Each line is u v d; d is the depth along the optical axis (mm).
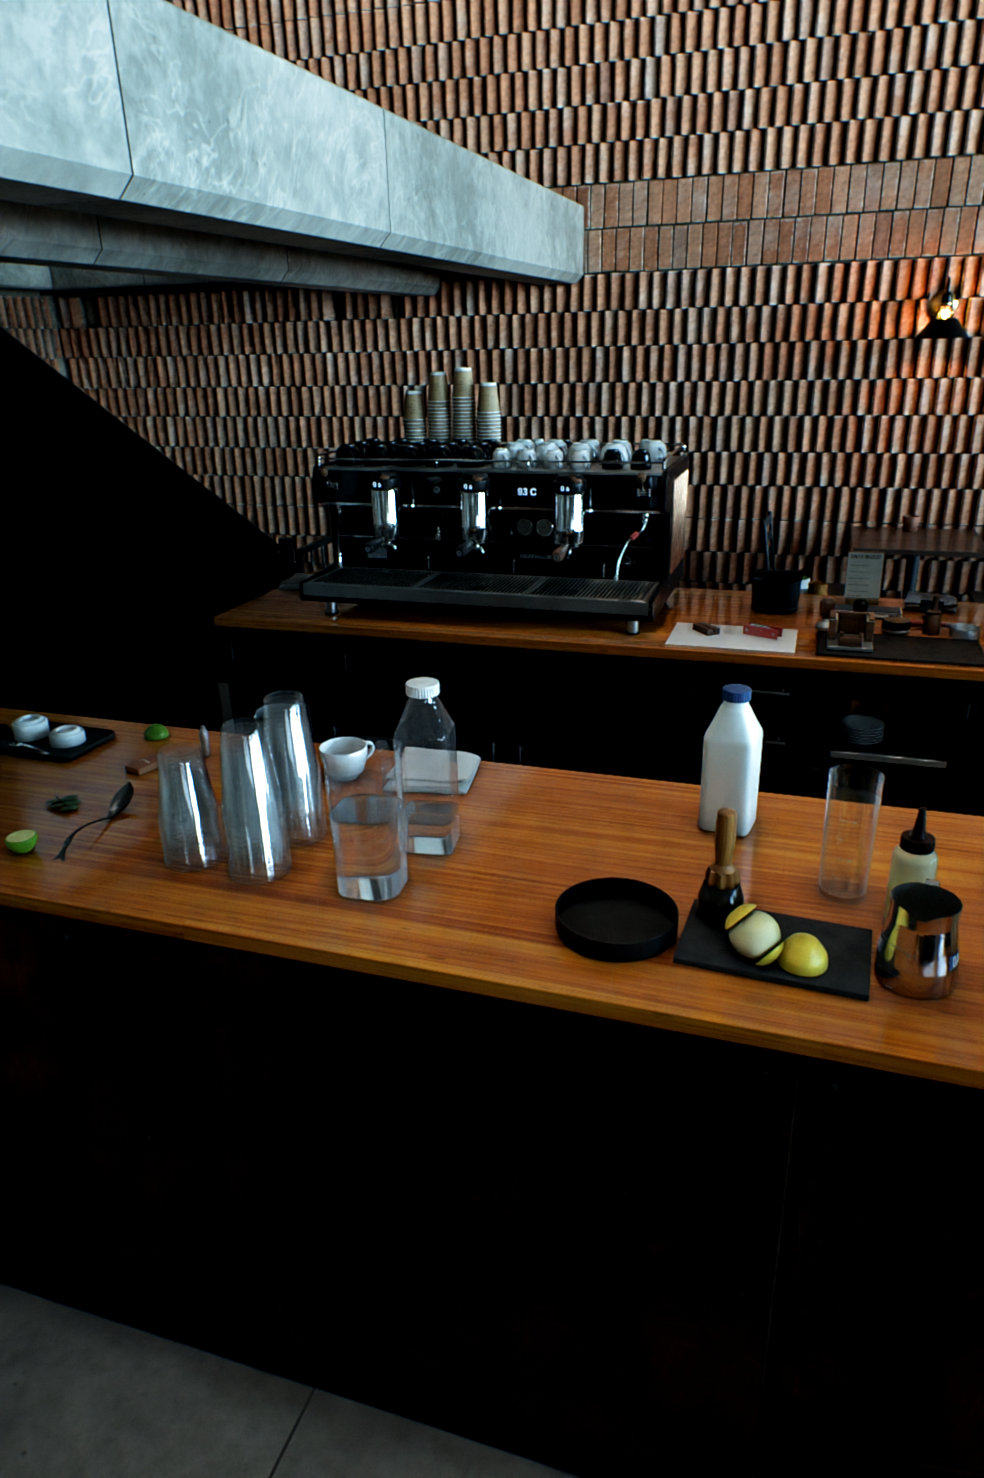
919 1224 1184
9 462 4122
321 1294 1609
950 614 2949
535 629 2908
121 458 3942
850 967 1210
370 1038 1361
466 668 2937
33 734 1990
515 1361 1516
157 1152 1608
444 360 5652
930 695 3115
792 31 4595
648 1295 1373
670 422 5404
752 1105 1198
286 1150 1505
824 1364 1316
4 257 2747
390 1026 1341
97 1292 1821
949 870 1439
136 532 4050
